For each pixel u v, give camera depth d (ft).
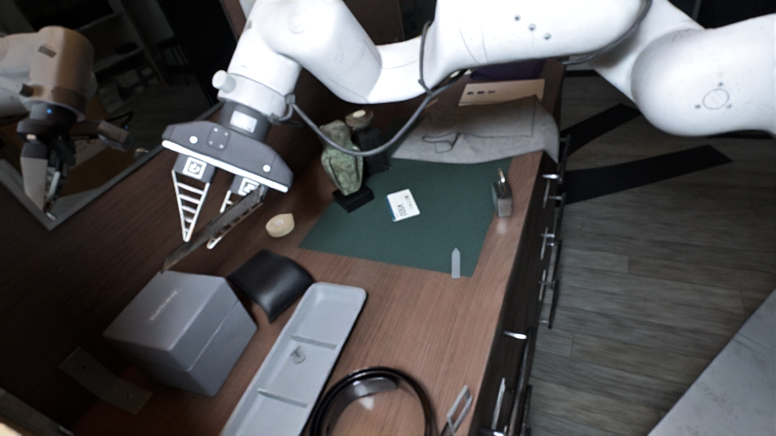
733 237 5.352
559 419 4.130
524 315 3.162
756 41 0.930
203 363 1.703
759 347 1.944
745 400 1.791
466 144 2.776
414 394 1.548
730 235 5.385
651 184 6.397
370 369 1.617
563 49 1.182
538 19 1.126
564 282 5.353
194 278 1.826
